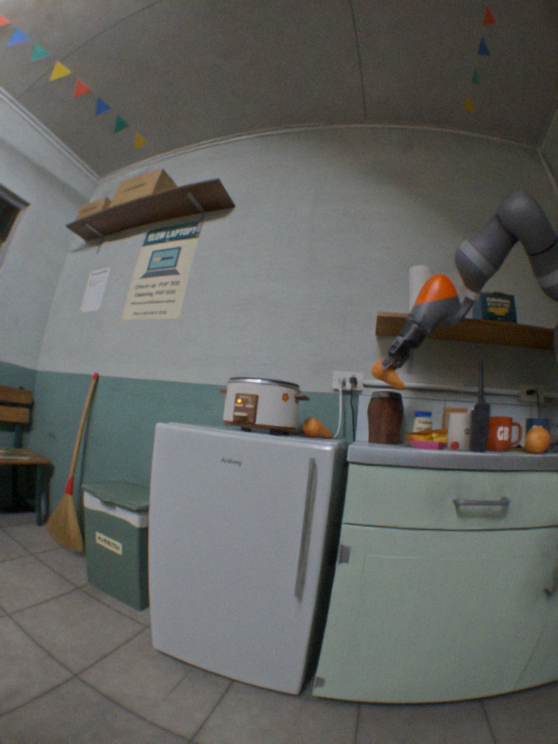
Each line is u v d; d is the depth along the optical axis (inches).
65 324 68.23
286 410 36.97
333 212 54.71
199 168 66.08
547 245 22.83
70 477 53.63
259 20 31.15
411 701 19.46
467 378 44.52
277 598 26.08
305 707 22.34
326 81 46.73
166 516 30.15
